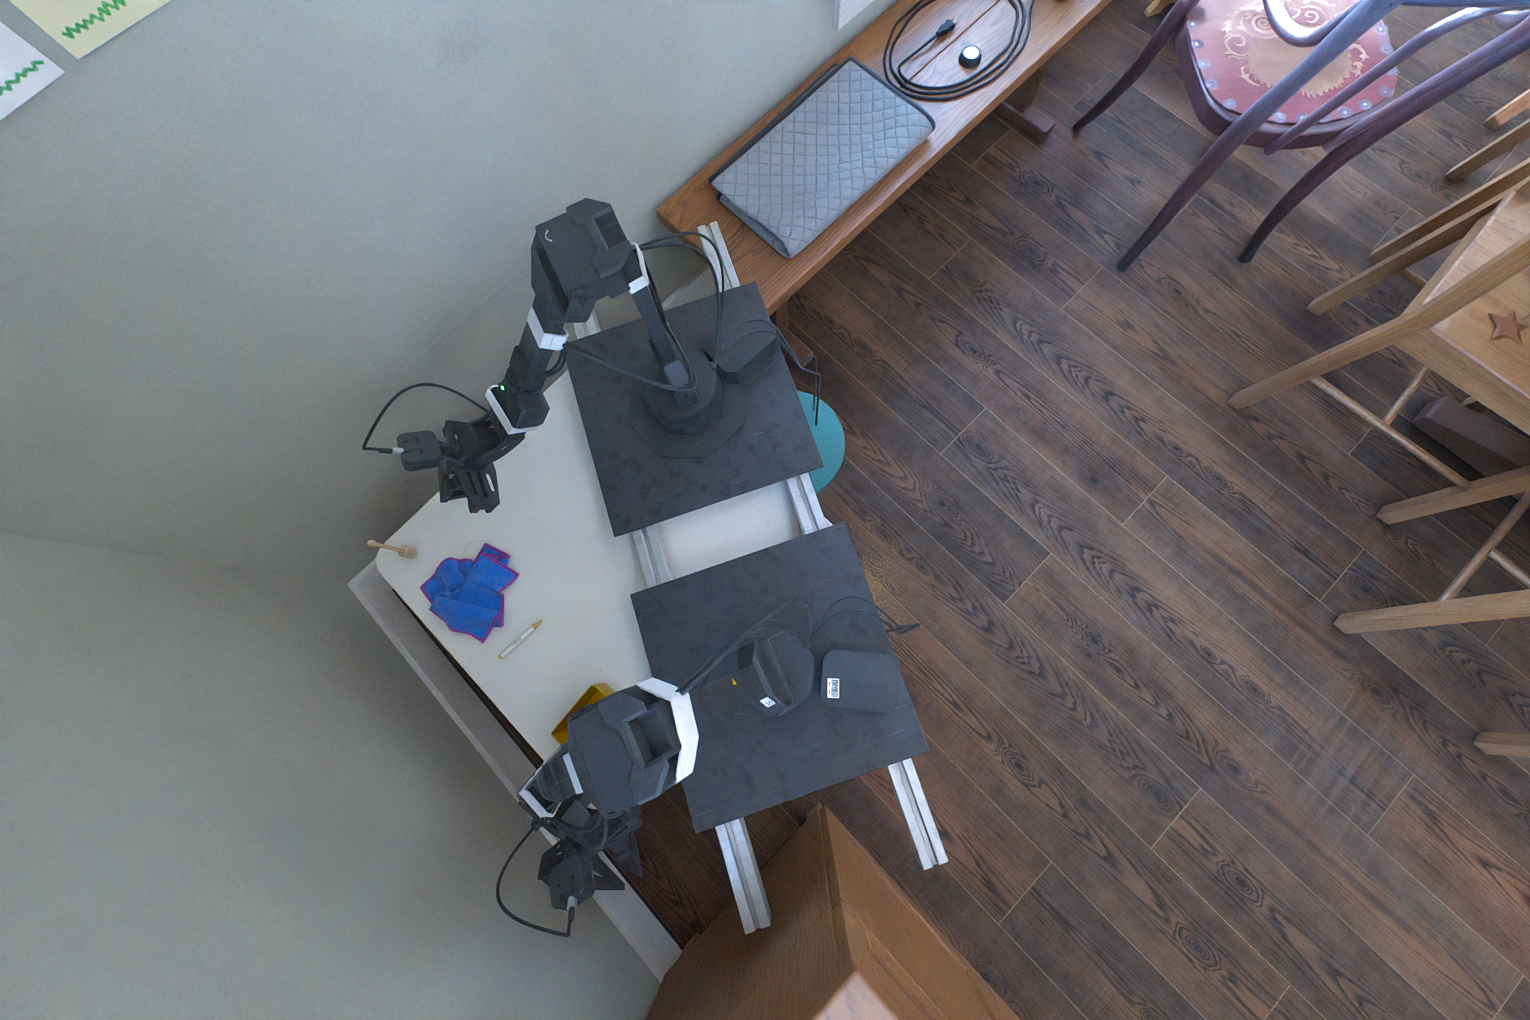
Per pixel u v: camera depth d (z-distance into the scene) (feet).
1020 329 5.406
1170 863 4.406
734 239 4.056
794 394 3.441
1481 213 4.037
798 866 3.461
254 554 3.827
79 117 1.972
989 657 4.790
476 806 3.882
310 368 3.200
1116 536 4.954
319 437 3.555
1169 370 5.251
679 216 4.118
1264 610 4.768
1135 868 4.410
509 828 3.983
